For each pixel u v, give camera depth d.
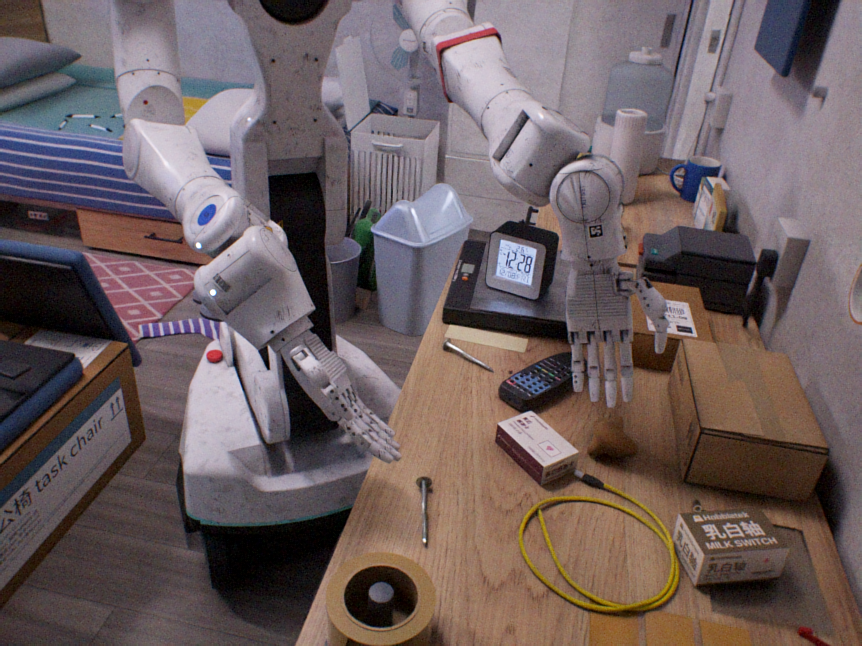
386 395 1.729
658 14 2.802
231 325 0.801
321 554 1.783
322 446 1.676
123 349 1.913
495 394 1.049
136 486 1.942
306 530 1.679
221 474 1.483
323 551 1.791
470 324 1.202
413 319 2.627
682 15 2.788
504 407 1.024
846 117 1.055
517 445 0.912
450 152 3.229
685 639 0.715
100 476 1.902
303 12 1.189
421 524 0.819
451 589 0.752
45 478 1.678
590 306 0.878
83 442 1.802
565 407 1.032
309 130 1.309
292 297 0.787
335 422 1.557
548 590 0.758
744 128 1.651
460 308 1.194
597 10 2.840
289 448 1.663
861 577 0.796
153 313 2.693
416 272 2.508
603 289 0.865
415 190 2.992
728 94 1.821
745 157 1.599
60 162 2.909
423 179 2.971
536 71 2.982
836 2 1.177
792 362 1.110
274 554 1.677
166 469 2.004
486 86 0.941
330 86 3.294
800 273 1.139
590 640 0.708
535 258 1.189
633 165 1.685
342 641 0.649
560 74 2.968
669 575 0.785
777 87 1.438
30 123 3.057
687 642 0.713
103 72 3.773
